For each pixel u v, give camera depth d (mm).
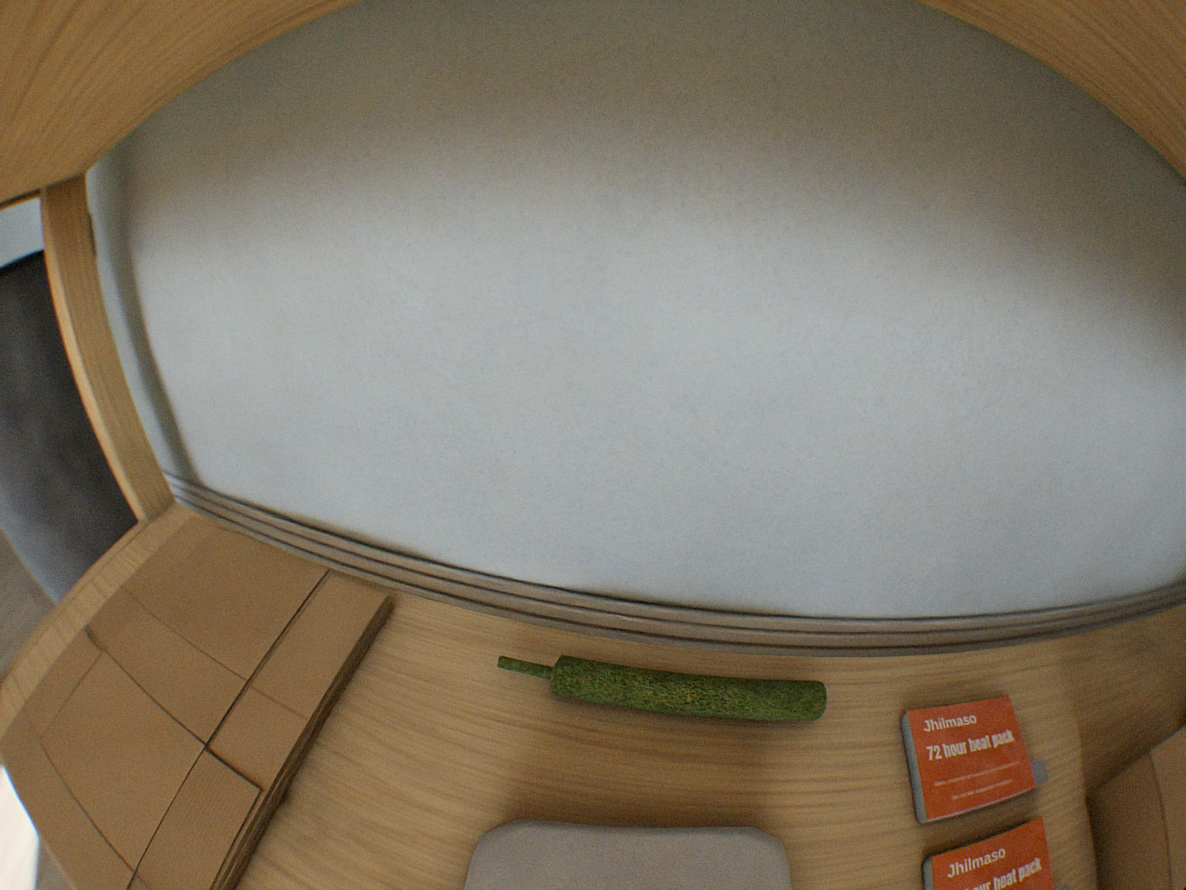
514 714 336
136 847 109
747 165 263
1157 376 206
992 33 112
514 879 184
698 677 337
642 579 471
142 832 125
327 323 392
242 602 371
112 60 101
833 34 198
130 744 188
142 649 280
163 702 242
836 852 203
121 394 420
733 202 278
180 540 433
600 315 339
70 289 302
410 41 251
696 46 227
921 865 166
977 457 320
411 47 254
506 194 306
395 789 261
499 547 491
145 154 323
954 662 336
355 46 255
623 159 279
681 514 417
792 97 231
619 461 401
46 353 364
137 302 444
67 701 181
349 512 526
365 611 394
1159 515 264
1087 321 226
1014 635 402
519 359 371
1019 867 108
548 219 310
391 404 423
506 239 323
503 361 375
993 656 326
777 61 220
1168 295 165
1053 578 359
